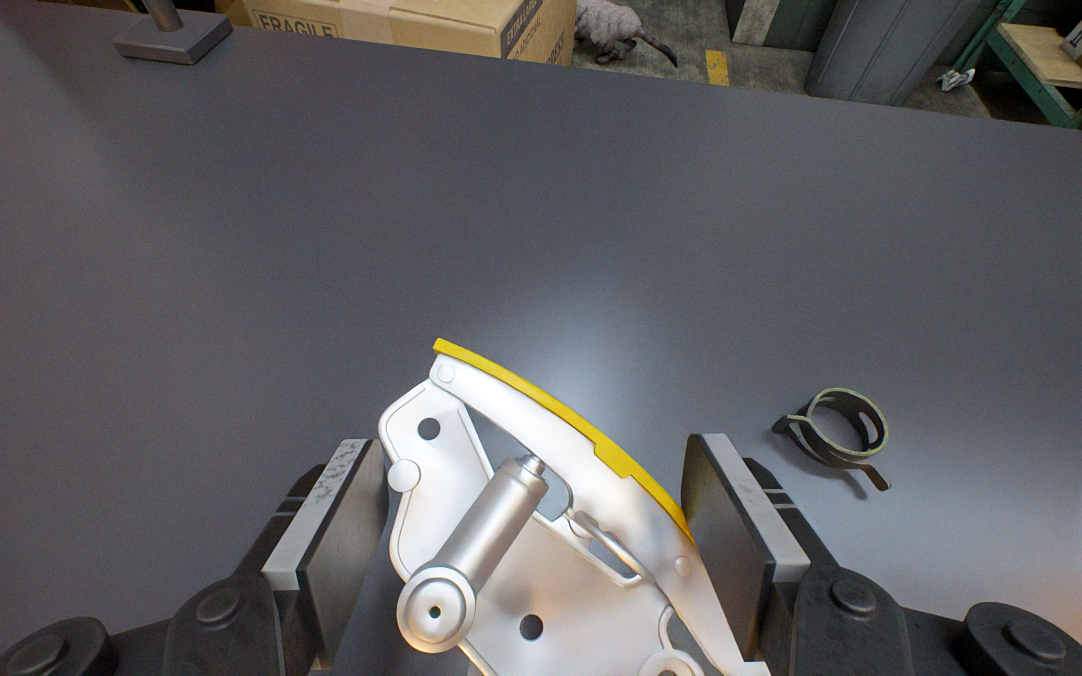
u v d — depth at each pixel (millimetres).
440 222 275
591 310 243
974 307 252
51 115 321
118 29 390
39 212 270
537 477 108
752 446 205
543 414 114
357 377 217
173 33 365
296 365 220
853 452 188
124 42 356
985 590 176
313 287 246
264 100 339
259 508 184
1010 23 1729
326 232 268
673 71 1782
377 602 168
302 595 73
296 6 885
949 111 1685
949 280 262
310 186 289
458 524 109
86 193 280
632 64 1801
